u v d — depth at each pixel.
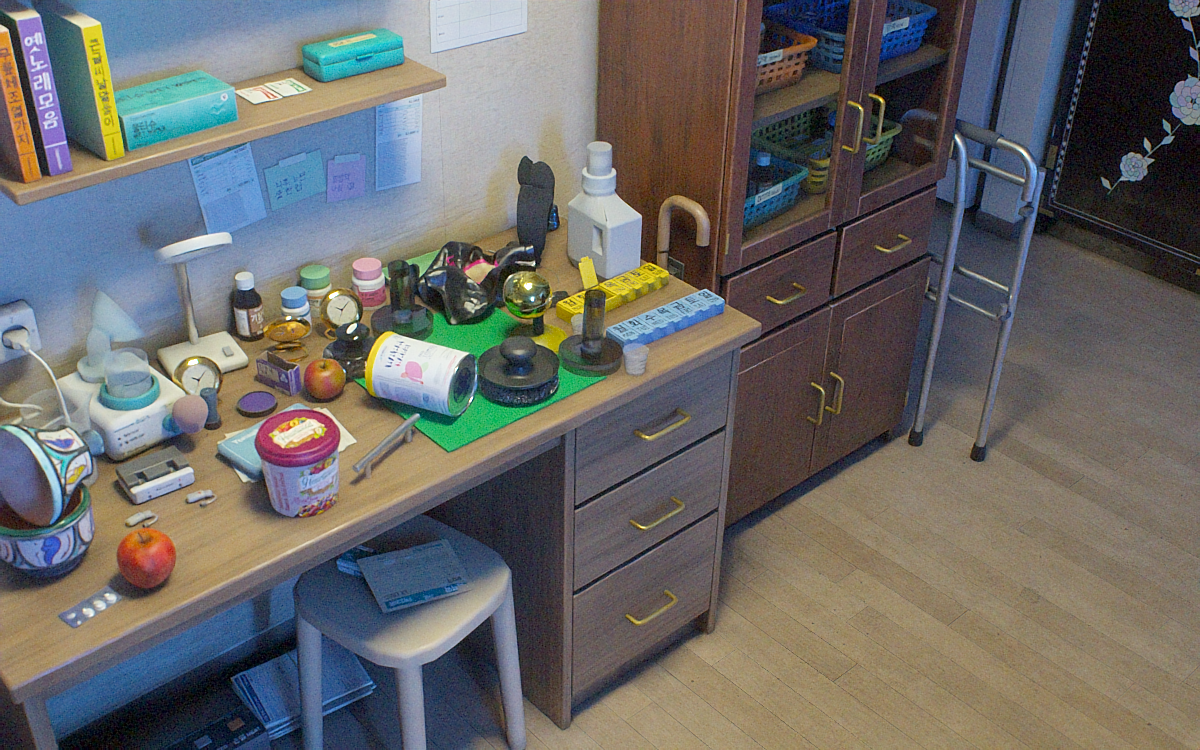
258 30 2.037
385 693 2.547
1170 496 3.119
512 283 2.136
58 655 1.601
